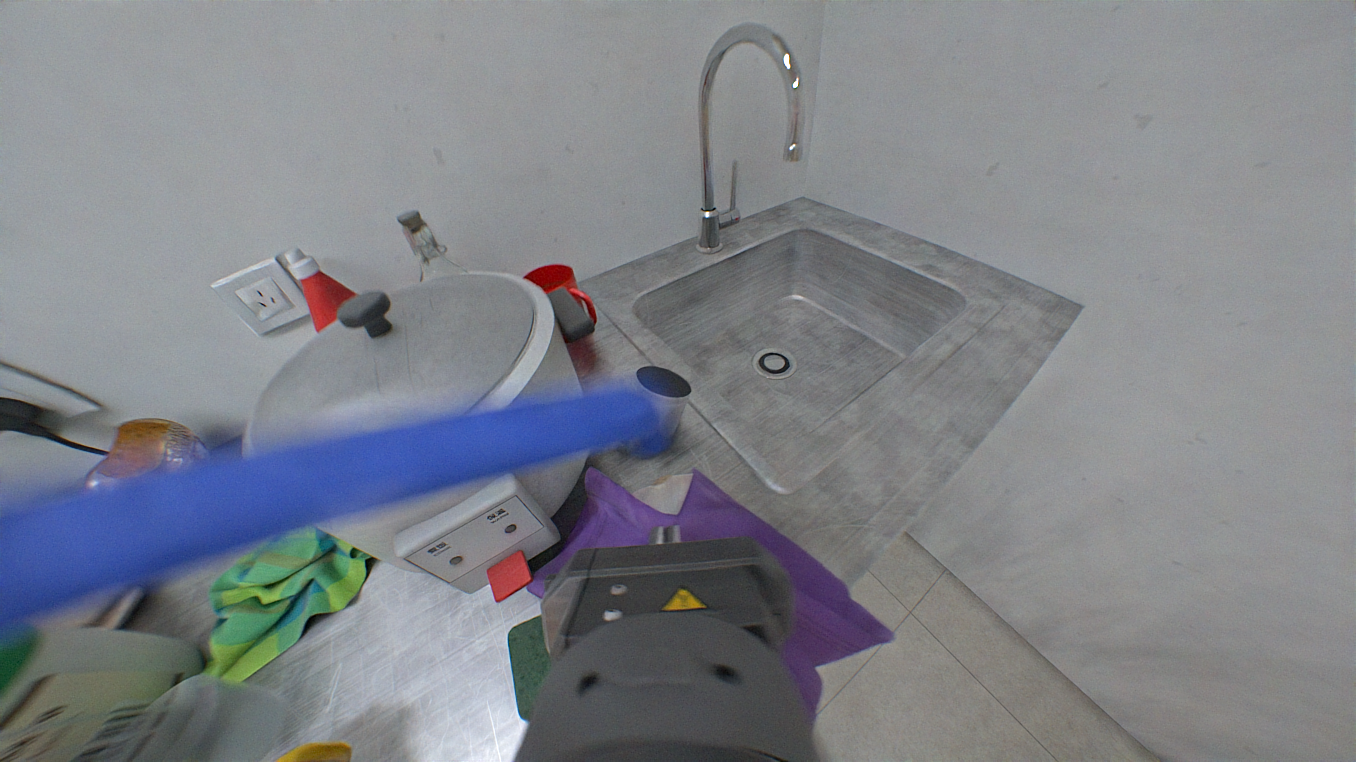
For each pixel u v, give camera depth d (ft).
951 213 2.080
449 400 0.752
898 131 2.114
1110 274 1.530
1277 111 0.980
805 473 1.182
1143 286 1.431
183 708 0.771
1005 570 2.772
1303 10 0.912
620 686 0.259
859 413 1.337
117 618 0.929
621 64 1.686
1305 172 0.986
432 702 0.812
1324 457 1.170
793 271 2.716
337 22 1.063
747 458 1.246
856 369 2.244
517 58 1.445
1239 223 1.111
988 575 2.951
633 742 0.212
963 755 2.345
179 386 1.319
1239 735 1.742
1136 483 1.737
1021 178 1.692
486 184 1.665
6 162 0.843
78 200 0.923
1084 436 1.913
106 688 0.679
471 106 1.455
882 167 2.312
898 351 2.305
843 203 2.692
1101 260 1.541
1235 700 1.685
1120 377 1.650
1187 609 1.698
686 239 2.541
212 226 1.150
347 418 0.706
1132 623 1.981
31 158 0.854
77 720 0.640
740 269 2.417
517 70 1.471
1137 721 2.168
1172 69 1.090
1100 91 1.275
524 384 0.823
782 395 2.153
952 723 2.504
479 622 0.950
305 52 1.059
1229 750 1.810
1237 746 1.773
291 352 1.543
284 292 1.391
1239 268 1.151
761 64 2.087
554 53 1.509
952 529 3.125
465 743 0.750
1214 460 1.410
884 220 2.478
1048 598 2.492
